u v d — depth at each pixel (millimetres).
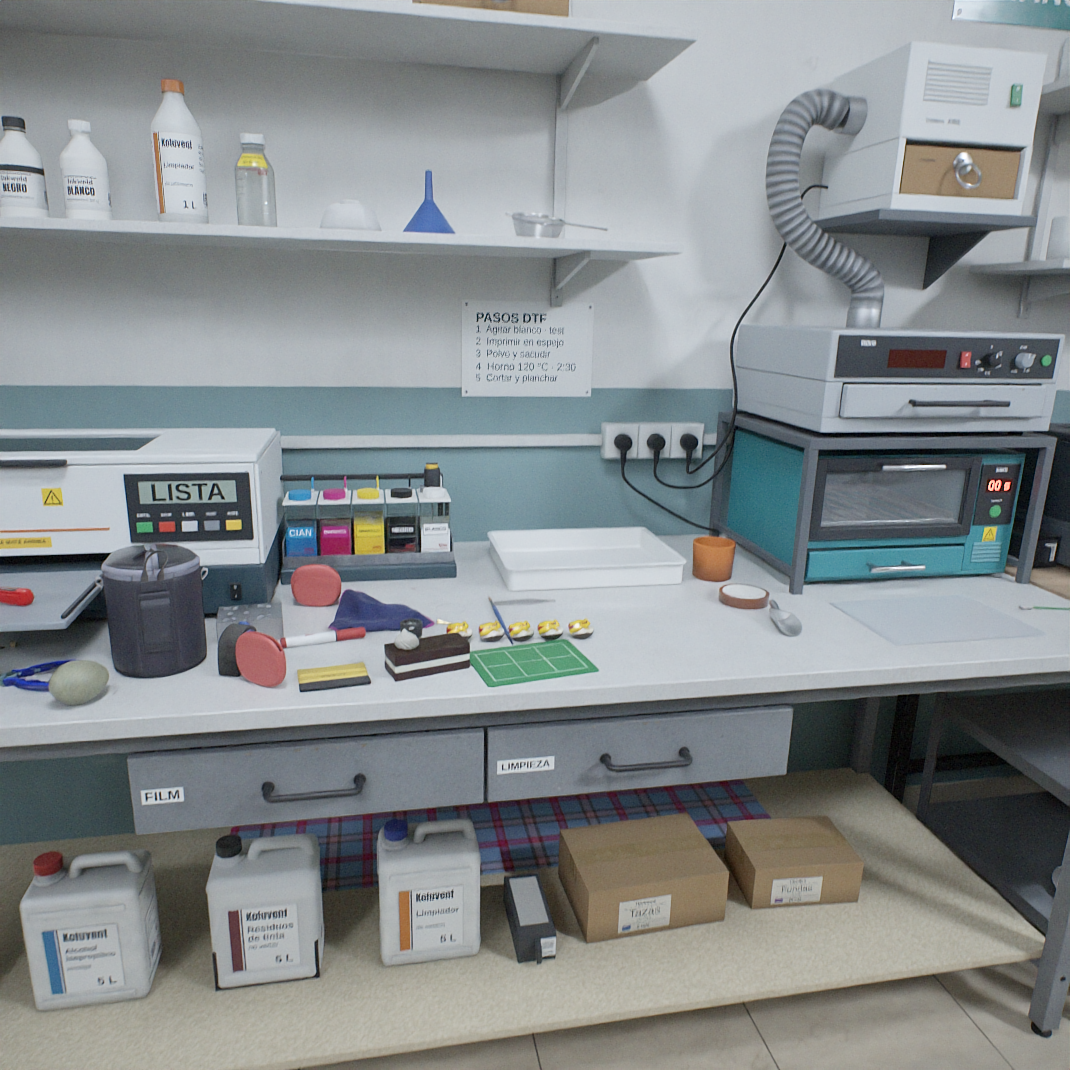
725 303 1927
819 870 1743
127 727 1098
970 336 1564
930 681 1378
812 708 2280
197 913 1701
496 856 1898
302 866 1494
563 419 1926
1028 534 1712
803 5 1784
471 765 1238
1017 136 1652
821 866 1741
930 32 1852
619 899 1633
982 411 1594
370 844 1930
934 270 1963
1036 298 2025
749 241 1899
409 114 1692
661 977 1566
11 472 1309
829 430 1559
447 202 1751
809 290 1958
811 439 1554
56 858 1445
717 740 1312
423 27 1442
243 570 1421
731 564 1706
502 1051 1610
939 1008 1735
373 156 1700
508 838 1964
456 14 1392
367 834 1966
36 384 1692
